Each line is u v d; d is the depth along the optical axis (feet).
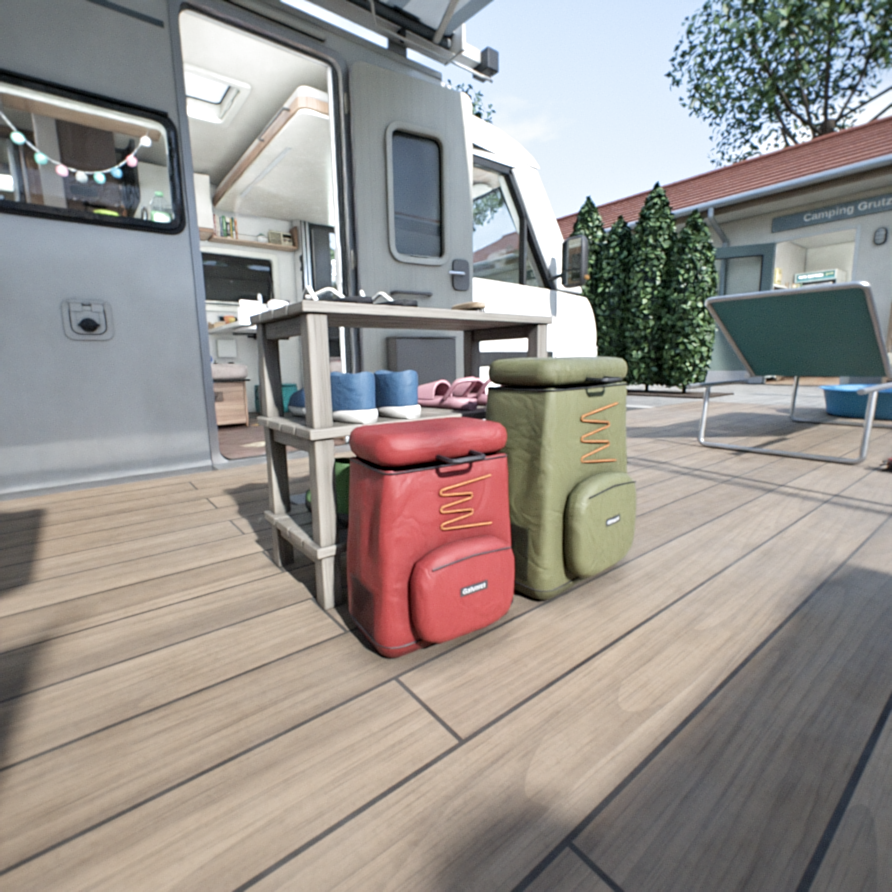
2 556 3.652
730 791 1.562
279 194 11.691
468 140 8.445
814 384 22.327
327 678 2.162
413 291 8.099
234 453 7.733
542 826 1.458
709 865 1.337
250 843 1.423
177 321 6.423
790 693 2.009
